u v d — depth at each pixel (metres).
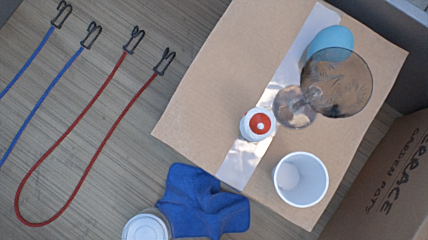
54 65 0.831
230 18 0.573
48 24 0.844
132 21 0.843
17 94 0.823
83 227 0.785
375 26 0.589
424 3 1.290
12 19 0.846
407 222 0.520
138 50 0.834
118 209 0.789
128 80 0.825
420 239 0.488
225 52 0.564
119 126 0.812
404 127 0.729
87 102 0.820
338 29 0.509
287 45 0.564
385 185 0.643
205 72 0.561
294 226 0.781
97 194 0.793
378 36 0.568
